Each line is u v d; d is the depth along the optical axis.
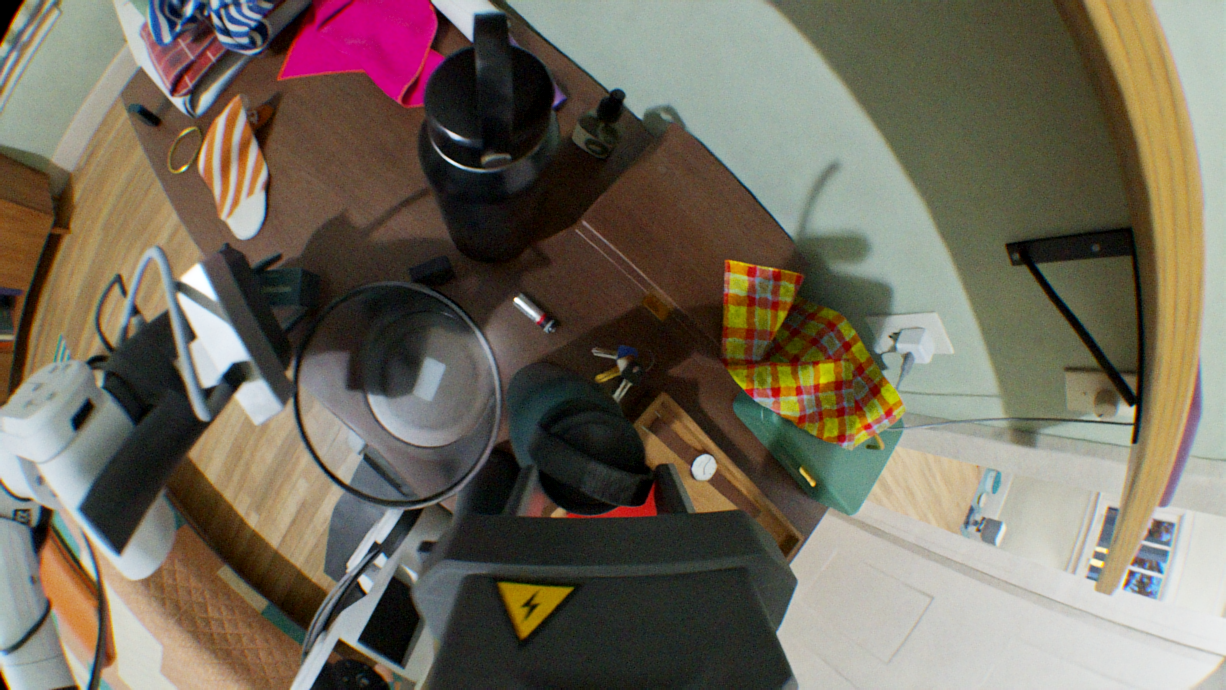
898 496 1.901
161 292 0.746
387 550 0.559
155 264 0.723
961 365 0.383
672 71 0.356
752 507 0.484
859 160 0.298
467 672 0.062
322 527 1.010
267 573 0.917
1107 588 0.105
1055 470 0.310
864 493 0.453
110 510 0.058
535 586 0.089
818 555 1.428
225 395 0.116
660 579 0.094
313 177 0.310
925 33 0.159
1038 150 0.152
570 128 0.400
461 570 0.091
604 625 0.079
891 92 0.220
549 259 0.400
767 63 0.278
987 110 0.167
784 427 0.399
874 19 0.178
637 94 0.420
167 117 0.208
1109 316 0.167
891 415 0.385
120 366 0.094
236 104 0.225
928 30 0.155
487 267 0.380
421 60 0.331
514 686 0.060
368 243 0.338
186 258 0.788
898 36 0.176
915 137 0.235
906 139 0.244
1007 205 0.207
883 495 1.844
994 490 2.364
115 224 0.591
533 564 0.094
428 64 0.335
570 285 0.408
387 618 0.472
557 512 0.381
